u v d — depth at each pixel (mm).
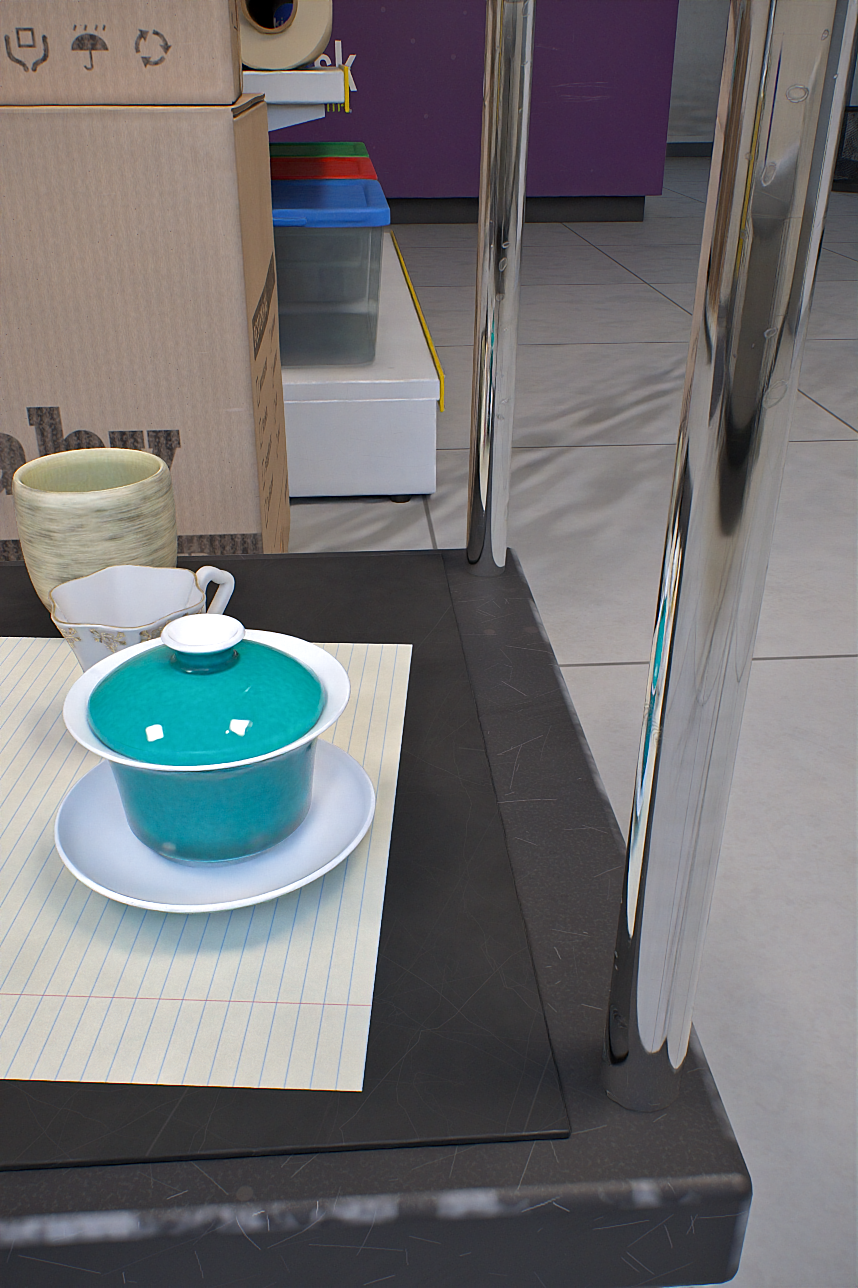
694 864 301
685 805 292
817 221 231
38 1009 375
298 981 386
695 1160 327
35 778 496
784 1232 489
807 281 236
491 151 591
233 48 753
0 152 701
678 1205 320
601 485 1351
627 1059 335
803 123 220
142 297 745
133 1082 348
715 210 234
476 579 693
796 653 967
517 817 475
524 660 600
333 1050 359
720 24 5703
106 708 397
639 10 3263
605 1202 318
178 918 414
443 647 606
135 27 714
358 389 1235
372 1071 352
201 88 734
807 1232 489
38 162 705
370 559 714
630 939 318
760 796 779
